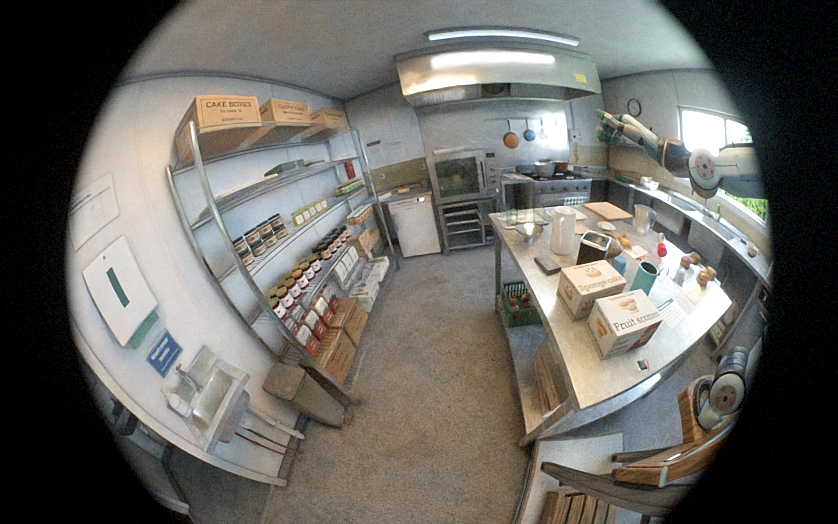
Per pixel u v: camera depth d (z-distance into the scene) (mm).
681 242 960
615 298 353
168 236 425
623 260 451
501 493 515
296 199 1444
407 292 2232
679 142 69
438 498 568
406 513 497
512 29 779
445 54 1220
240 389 482
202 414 351
